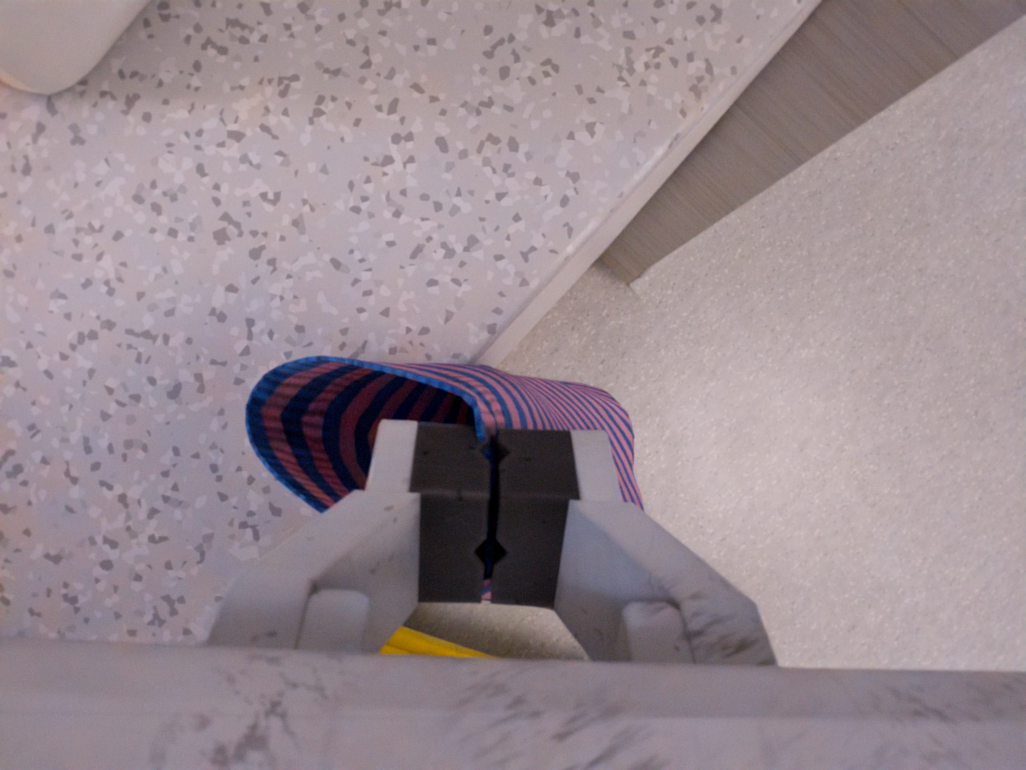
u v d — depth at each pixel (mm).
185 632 191
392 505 92
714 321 1091
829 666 1098
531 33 190
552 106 190
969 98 1089
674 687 63
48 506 190
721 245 1090
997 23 257
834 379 1093
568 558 98
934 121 1089
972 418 1095
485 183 190
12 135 189
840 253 1091
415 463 99
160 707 57
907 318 1092
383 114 190
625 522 92
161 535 191
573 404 241
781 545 1096
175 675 60
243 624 74
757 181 501
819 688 64
